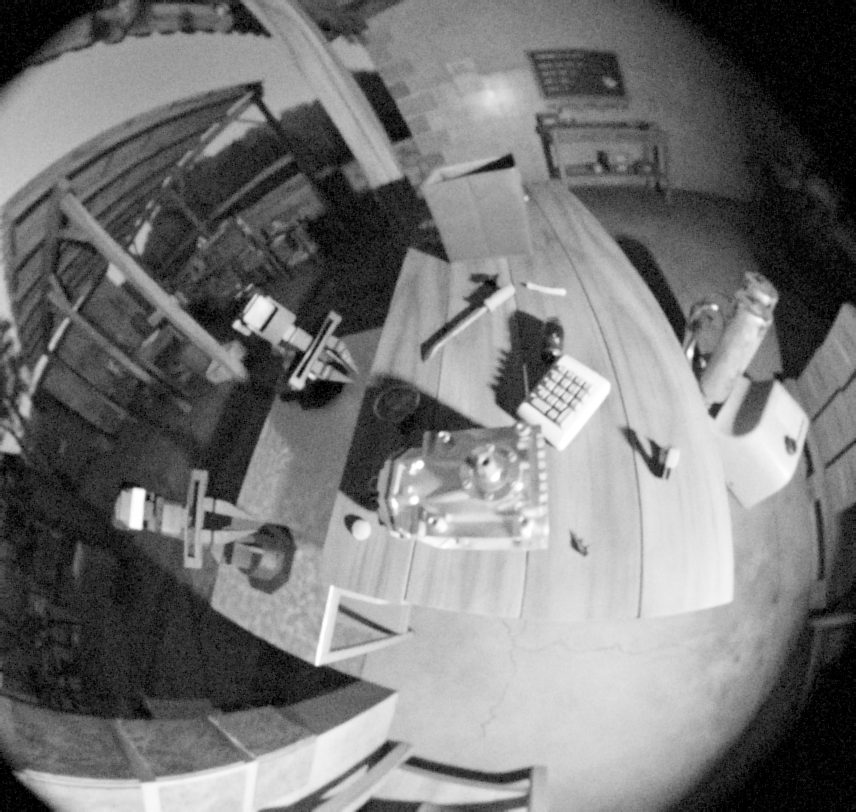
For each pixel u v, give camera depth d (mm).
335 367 1024
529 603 343
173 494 2418
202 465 2390
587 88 1133
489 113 1871
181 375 3386
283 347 507
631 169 1543
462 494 338
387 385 691
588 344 507
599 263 597
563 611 313
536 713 639
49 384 3710
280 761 336
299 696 1015
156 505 295
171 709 497
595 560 329
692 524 266
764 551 413
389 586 448
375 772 509
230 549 626
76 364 4380
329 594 611
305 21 401
